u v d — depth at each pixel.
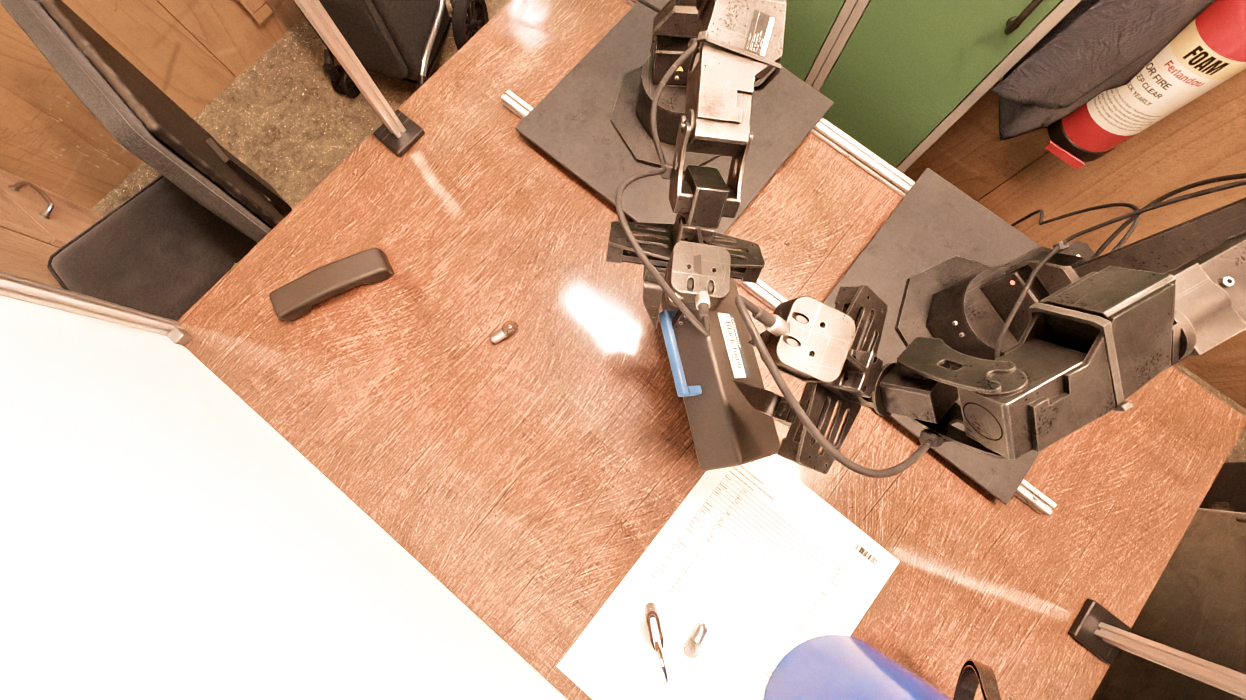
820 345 0.296
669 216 0.742
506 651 0.633
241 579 0.422
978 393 0.276
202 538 0.430
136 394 0.539
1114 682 1.028
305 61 1.715
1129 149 1.177
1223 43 0.821
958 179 1.544
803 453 0.353
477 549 0.673
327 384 0.713
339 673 0.411
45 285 0.557
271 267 0.745
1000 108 0.936
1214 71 0.858
